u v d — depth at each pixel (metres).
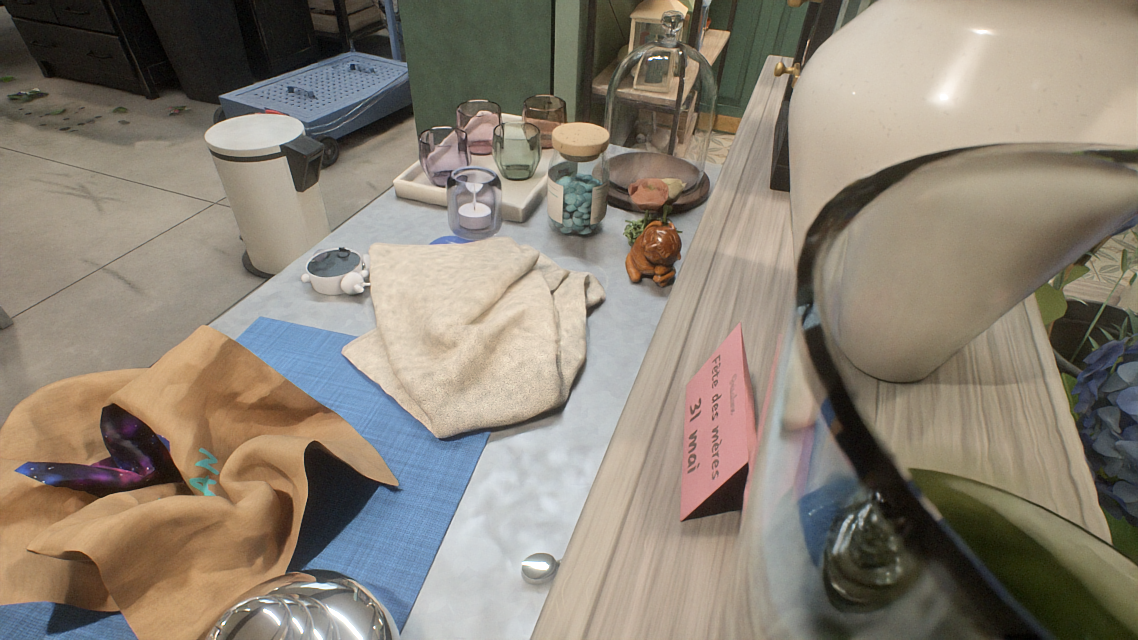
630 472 0.261
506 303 0.535
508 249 0.660
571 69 1.887
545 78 1.968
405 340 0.528
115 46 2.782
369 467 0.420
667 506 0.248
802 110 0.254
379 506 0.421
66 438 0.398
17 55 3.383
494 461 0.456
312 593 0.330
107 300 1.749
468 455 0.457
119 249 1.951
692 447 0.262
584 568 0.227
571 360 0.516
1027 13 0.197
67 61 2.966
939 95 0.208
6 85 3.028
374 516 0.415
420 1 1.966
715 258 0.393
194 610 0.348
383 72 2.834
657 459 0.267
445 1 1.935
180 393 0.383
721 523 0.243
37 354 1.571
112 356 1.573
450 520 0.414
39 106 2.838
